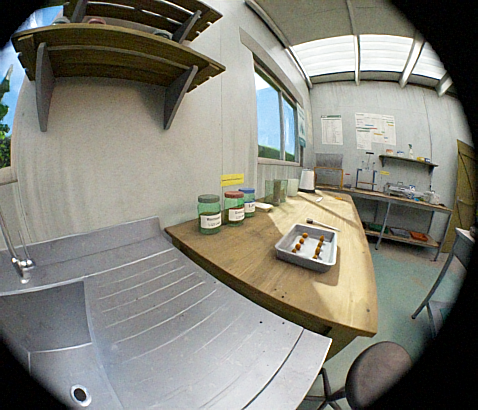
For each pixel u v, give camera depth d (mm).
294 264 311
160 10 228
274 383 75
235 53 667
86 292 202
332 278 235
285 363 103
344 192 1719
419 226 946
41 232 227
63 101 221
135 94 383
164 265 350
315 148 2464
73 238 299
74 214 313
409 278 554
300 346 124
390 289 624
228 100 693
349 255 296
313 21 663
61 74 170
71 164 291
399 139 1153
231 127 740
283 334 155
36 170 207
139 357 109
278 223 575
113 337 128
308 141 2087
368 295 151
